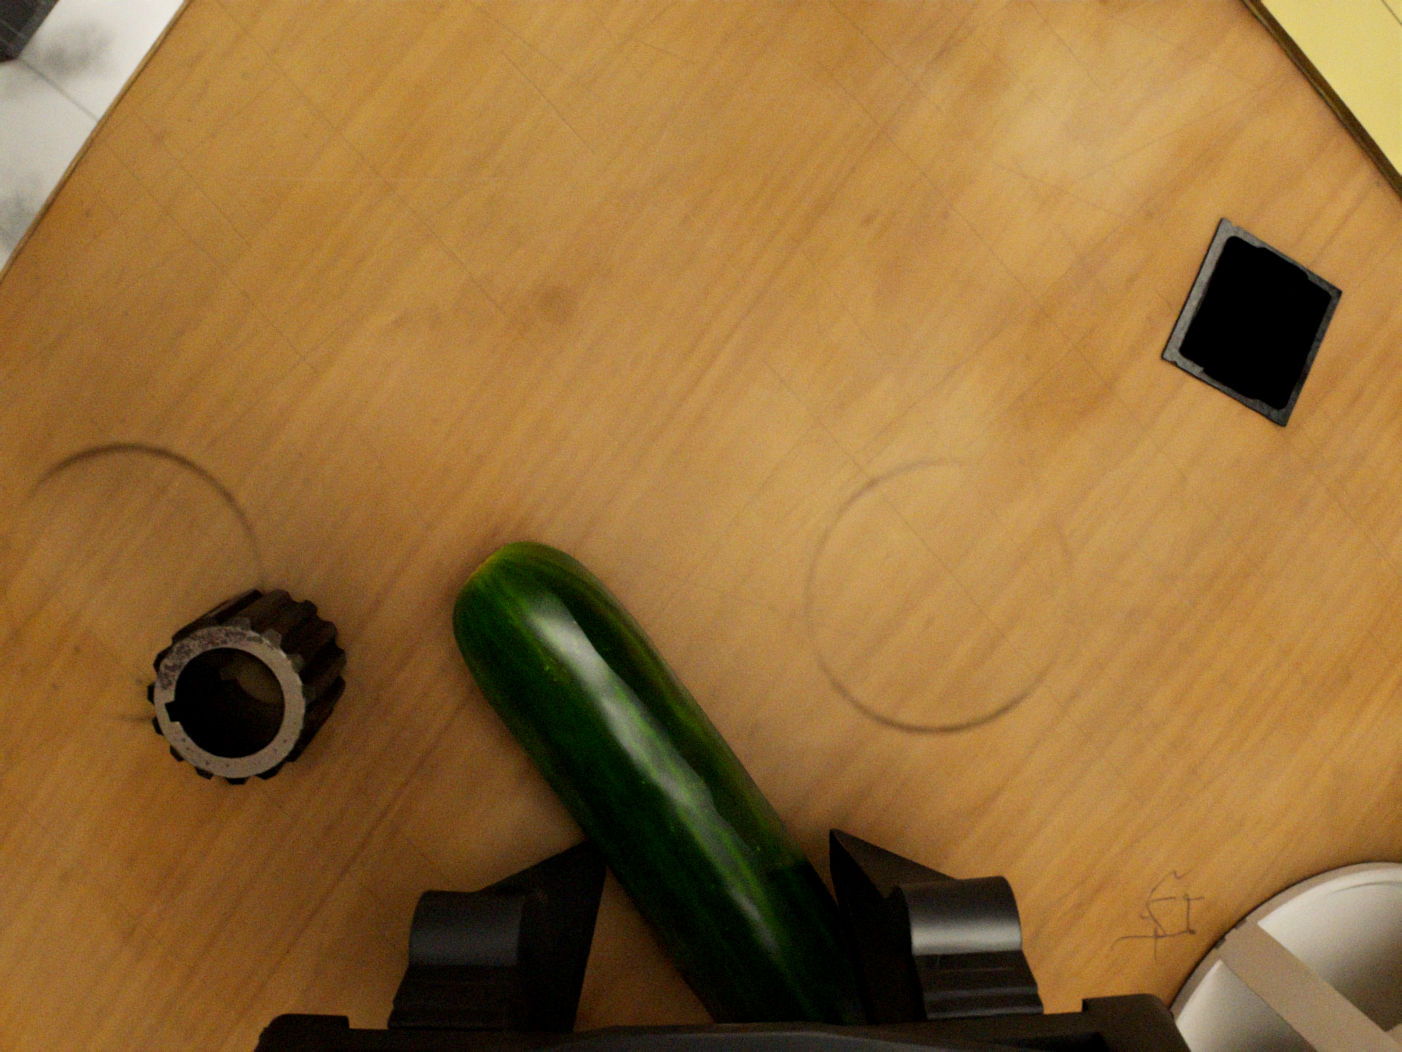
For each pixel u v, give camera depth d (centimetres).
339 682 27.7
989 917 20.8
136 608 27.7
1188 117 27.8
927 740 29.3
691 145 27.2
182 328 27.0
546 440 27.8
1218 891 30.3
